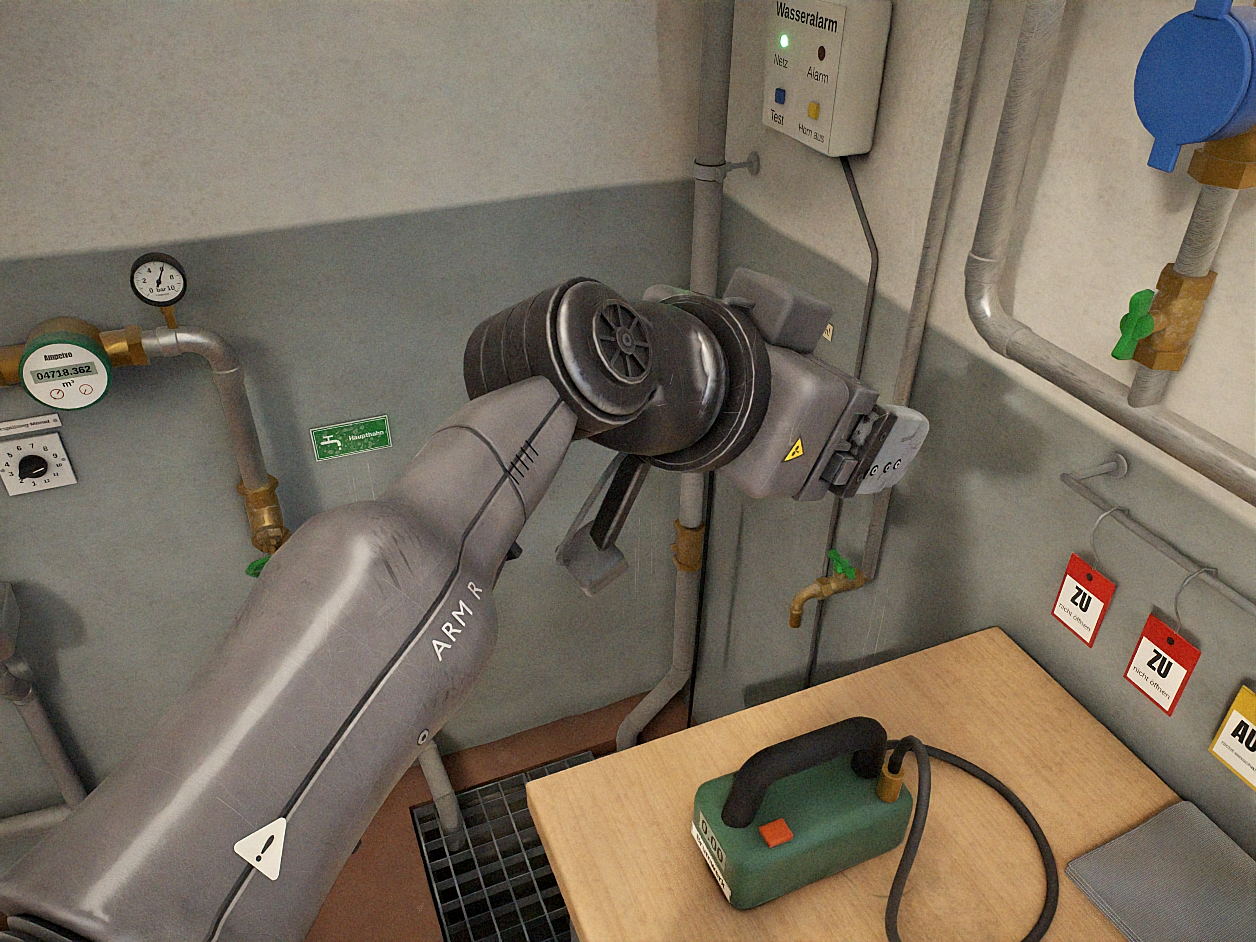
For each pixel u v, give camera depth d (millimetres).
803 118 1097
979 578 1080
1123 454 856
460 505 250
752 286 371
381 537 222
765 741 908
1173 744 874
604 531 408
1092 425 882
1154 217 776
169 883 171
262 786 188
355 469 1541
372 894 1716
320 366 1423
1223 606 794
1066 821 838
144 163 1191
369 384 1471
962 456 1061
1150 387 696
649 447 341
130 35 1116
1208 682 824
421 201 1352
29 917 170
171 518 1458
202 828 178
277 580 218
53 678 1524
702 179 1303
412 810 1880
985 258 820
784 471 359
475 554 249
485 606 239
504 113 1333
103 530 1424
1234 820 829
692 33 1378
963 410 1043
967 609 1112
